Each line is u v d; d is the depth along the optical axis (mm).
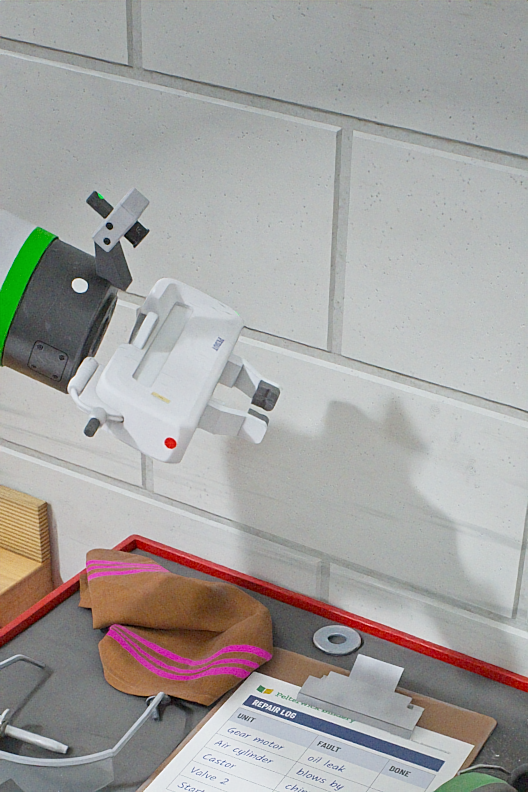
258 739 1282
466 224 1174
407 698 1321
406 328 1249
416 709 1329
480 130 1130
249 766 1253
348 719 1312
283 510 1415
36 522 1564
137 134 1283
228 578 1480
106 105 1283
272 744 1278
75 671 1348
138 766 1249
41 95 1311
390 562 1384
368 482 1350
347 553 1404
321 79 1172
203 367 1097
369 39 1136
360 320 1267
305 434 1357
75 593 1447
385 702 1318
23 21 1281
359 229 1223
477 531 1318
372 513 1365
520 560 1313
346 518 1383
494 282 1188
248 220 1272
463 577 1351
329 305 1277
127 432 1036
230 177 1259
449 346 1238
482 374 1236
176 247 1323
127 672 1334
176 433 1030
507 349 1213
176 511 1487
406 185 1183
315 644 1400
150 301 1119
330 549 1411
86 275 1060
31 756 1250
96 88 1279
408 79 1137
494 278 1186
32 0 1266
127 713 1305
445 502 1319
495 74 1102
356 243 1231
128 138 1289
